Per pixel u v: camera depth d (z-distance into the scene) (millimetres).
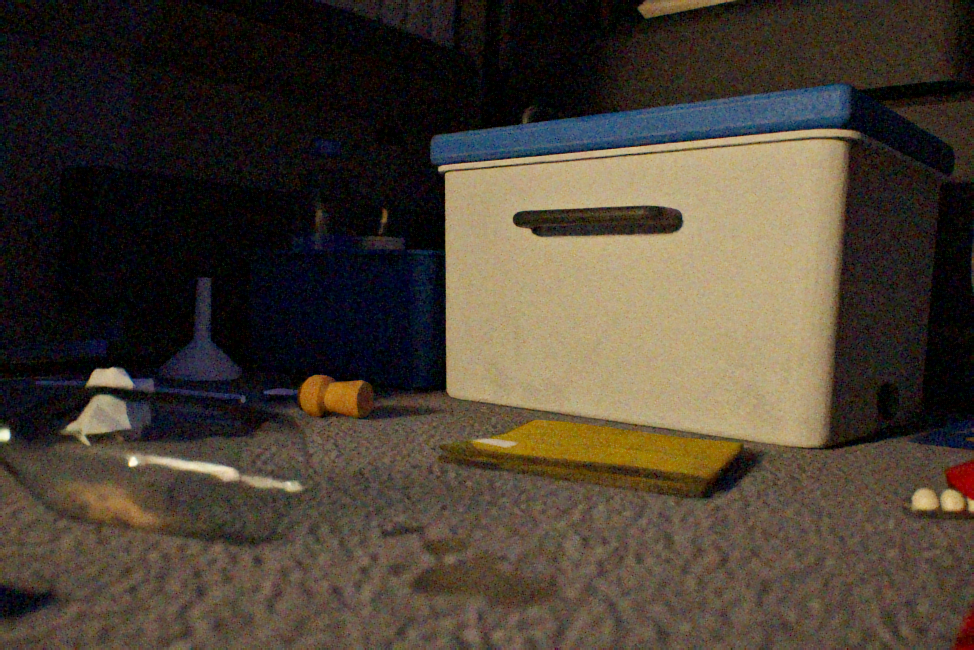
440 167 759
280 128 1111
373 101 1193
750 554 325
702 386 609
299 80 1097
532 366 703
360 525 342
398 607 255
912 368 700
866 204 591
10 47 867
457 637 235
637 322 640
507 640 234
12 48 869
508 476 444
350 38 1079
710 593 279
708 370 606
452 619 247
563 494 409
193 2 928
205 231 957
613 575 293
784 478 471
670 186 621
